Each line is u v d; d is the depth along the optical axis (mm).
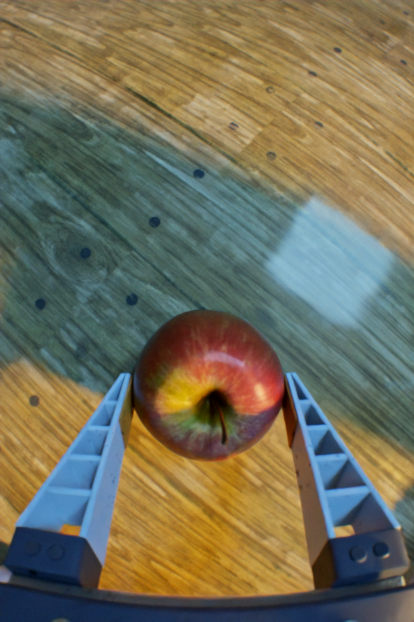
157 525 172
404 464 172
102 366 186
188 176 201
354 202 195
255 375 124
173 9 225
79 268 194
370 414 177
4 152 209
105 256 195
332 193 196
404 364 180
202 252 193
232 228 195
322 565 82
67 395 184
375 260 190
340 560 75
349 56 213
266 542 169
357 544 78
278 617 60
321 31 218
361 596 62
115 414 128
